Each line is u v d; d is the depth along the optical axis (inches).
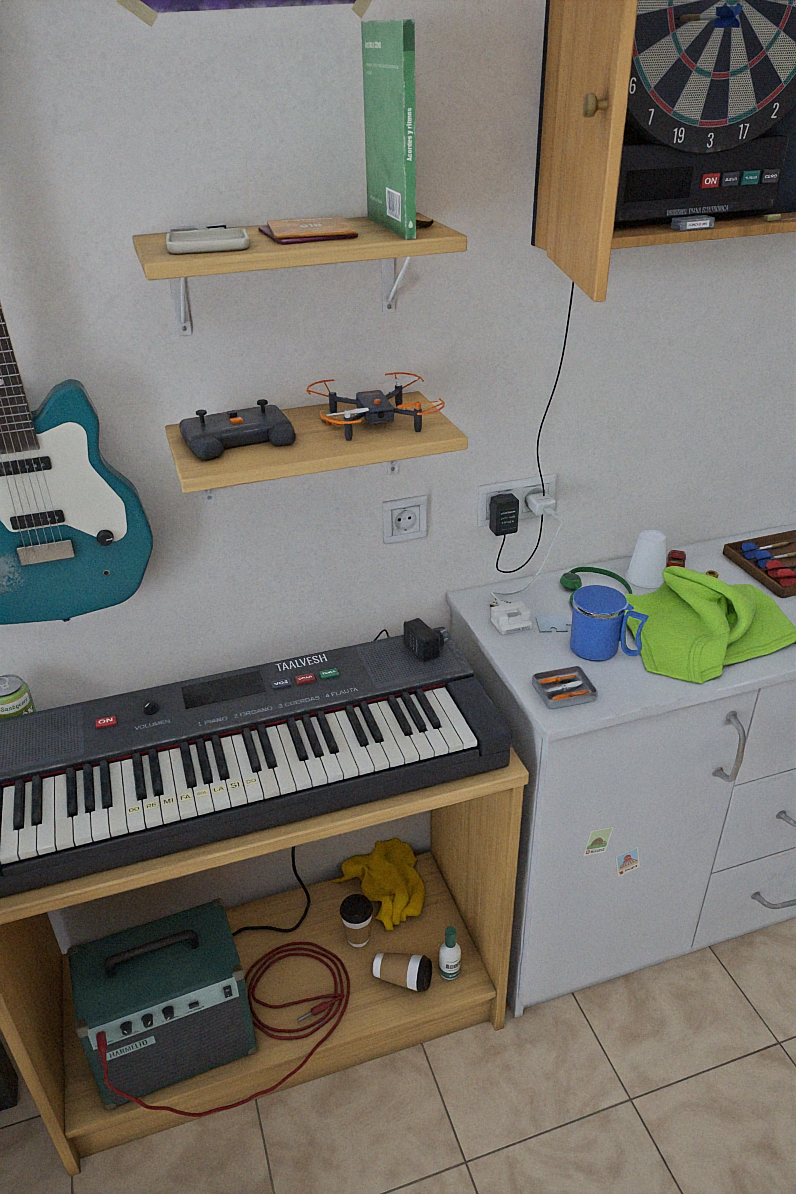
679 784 59.85
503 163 50.73
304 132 46.59
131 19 41.73
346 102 46.49
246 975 68.03
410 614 65.54
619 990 72.19
